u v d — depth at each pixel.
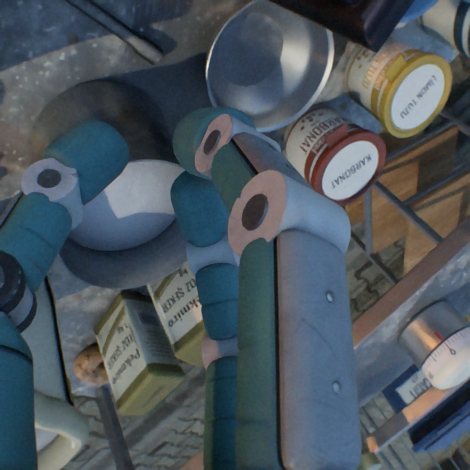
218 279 0.144
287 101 0.516
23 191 0.118
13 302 0.102
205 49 0.466
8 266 0.104
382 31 0.262
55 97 0.424
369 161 0.555
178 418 2.706
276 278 0.074
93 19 0.384
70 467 2.536
